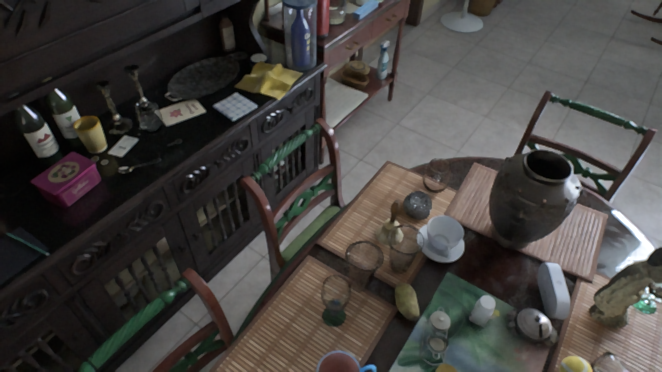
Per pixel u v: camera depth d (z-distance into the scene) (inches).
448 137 112.17
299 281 48.16
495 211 48.39
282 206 60.18
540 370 42.02
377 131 113.10
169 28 55.82
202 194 67.32
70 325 57.02
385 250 51.28
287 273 49.29
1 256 48.48
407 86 127.42
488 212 55.69
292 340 43.58
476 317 44.22
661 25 157.85
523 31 152.19
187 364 48.32
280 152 58.19
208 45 77.43
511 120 117.69
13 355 51.72
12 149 57.80
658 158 108.70
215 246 77.37
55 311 53.89
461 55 140.12
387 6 92.90
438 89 126.80
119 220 55.73
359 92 109.25
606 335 44.80
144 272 67.77
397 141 110.60
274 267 64.32
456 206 56.08
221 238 83.12
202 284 45.16
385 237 51.64
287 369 41.63
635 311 46.73
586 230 54.10
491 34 150.16
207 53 78.09
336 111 103.78
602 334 44.86
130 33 51.74
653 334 45.01
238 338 43.58
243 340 43.45
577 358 40.69
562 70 135.51
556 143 70.83
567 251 51.85
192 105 68.20
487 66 136.00
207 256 76.33
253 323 44.69
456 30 150.30
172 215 63.74
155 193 58.83
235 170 71.60
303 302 46.44
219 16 76.50
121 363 70.69
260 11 85.69
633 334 44.95
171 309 74.05
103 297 59.69
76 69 48.59
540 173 50.46
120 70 65.50
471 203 56.64
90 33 47.85
